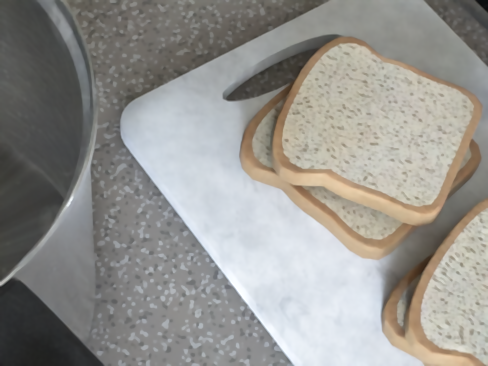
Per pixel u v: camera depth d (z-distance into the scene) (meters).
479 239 0.616
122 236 0.643
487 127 0.684
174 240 0.644
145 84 0.696
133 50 0.708
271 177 0.646
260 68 0.704
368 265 0.632
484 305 0.596
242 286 0.621
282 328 0.610
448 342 0.584
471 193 0.660
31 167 0.653
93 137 0.477
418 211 0.623
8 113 0.632
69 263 0.509
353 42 0.677
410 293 0.611
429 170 0.636
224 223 0.639
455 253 0.610
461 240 0.614
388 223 0.632
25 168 0.653
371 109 0.654
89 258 0.556
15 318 0.447
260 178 0.650
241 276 0.624
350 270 0.630
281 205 0.647
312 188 0.639
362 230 0.628
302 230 0.640
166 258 0.638
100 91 0.691
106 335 0.613
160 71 0.702
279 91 0.687
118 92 0.692
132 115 0.671
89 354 0.443
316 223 0.643
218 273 0.636
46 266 0.479
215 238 0.634
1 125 0.647
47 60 0.554
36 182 0.649
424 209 0.623
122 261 0.636
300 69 0.710
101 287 0.627
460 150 0.644
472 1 0.739
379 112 0.653
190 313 0.623
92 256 0.571
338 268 0.630
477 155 0.659
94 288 0.600
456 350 0.582
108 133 0.677
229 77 0.689
